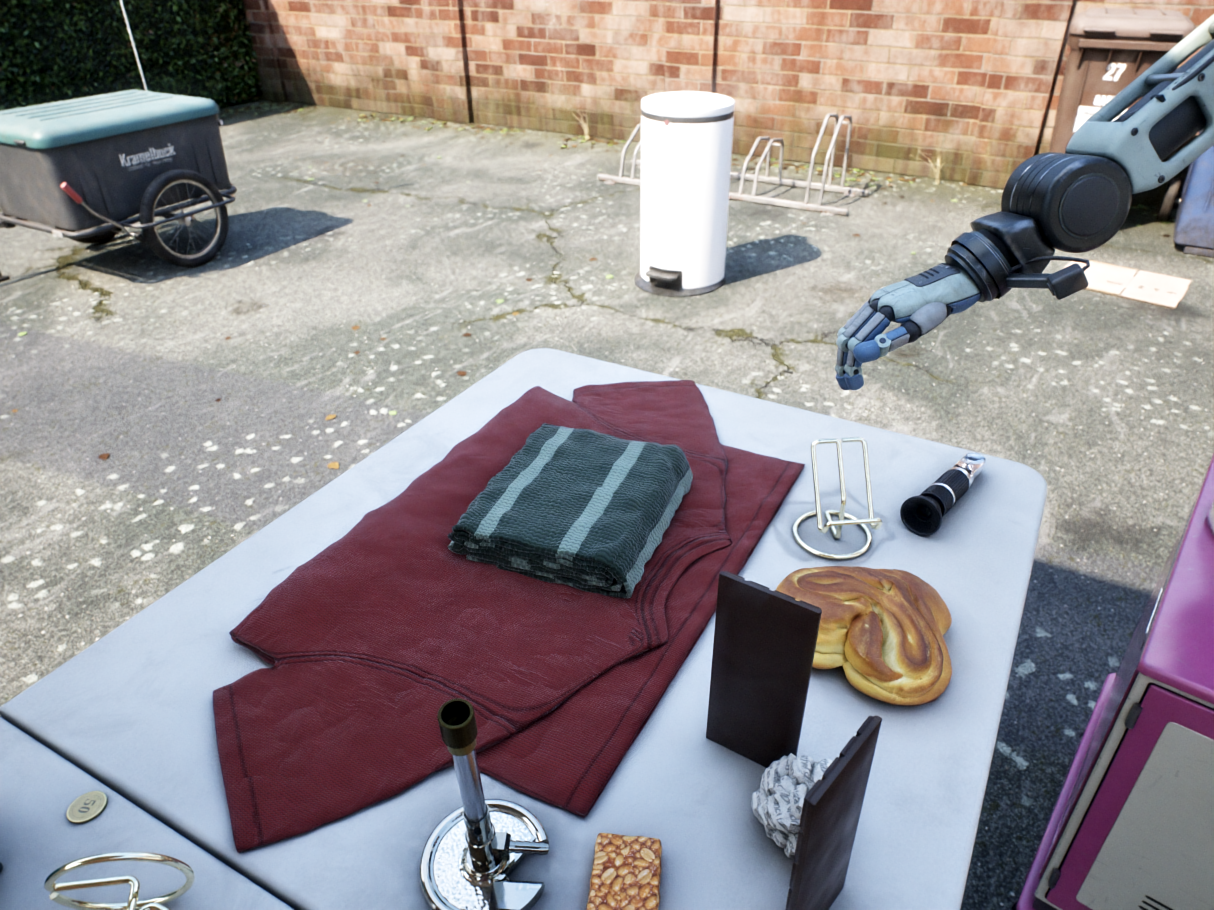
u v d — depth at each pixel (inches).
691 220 124.86
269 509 83.33
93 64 223.20
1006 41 168.43
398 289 132.55
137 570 75.50
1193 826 34.98
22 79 209.11
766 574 30.98
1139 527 80.87
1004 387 104.99
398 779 23.35
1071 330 119.58
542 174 191.75
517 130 231.85
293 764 23.75
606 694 25.99
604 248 148.69
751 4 189.37
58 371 108.83
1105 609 71.27
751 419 40.49
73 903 19.60
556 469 33.43
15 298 129.89
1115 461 90.71
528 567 30.01
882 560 31.64
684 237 126.24
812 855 17.09
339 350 113.92
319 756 24.00
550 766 23.69
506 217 164.21
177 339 117.07
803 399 102.29
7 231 157.92
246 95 266.32
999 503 34.71
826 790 16.08
